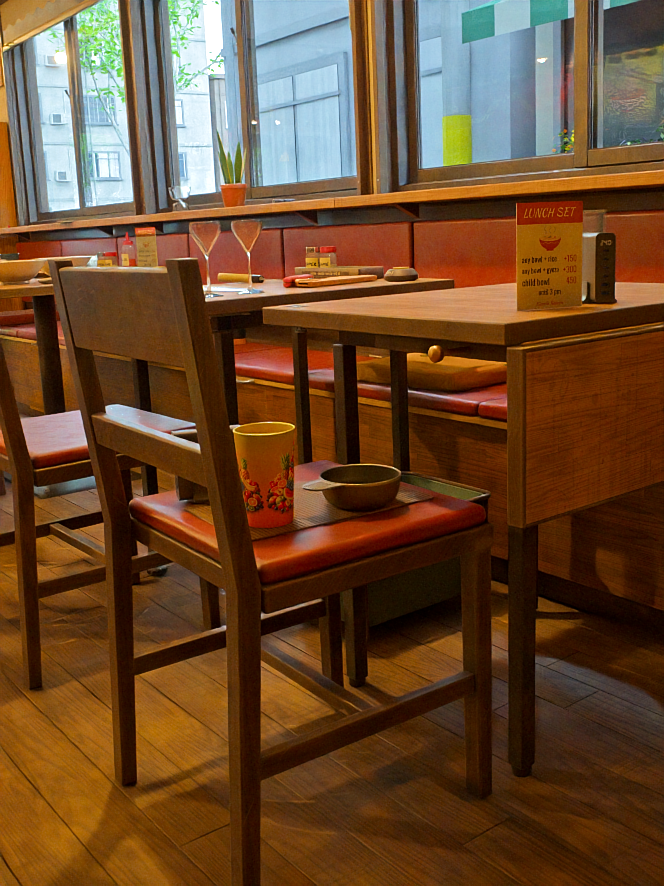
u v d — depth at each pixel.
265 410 2.900
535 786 1.424
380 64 2.890
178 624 2.085
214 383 1.039
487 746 1.386
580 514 1.991
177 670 1.863
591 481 1.294
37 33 4.856
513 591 1.394
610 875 1.220
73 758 1.558
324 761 1.519
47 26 4.741
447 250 2.737
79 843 1.334
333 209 3.156
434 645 1.924
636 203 2.260
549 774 1.453
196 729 1.635
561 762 1.484
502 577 2.245
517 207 1.319
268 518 1.242
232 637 1.119
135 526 1.410
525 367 1.181
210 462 1.061
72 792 1.461
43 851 1.319
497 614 2.062
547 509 1.246
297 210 3.091
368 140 3.005
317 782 1.461
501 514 2.175
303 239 3.278
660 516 1.834
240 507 1.082
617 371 1.294
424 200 2.617
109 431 1.307
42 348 3.363
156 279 1.051
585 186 2.189
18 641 2.029
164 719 1.674
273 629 1.600
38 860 1.300
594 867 1.237
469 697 1.374
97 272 1.184
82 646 1.991
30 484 1.748
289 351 3.229
